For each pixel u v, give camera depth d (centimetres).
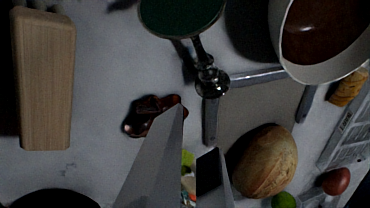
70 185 43.5
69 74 27.7
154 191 11.2
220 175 17.9
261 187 51.8
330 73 40.4
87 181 44.3
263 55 40.9
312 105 53.8
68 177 42.2
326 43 41.2
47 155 38.1
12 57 25.8
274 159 49.2
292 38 39.4
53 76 27.1
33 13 23.8
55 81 27.5
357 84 49.3
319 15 38.9
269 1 32.2
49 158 38.5
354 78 48.5
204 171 18.8
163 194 11.6
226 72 40.4
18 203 41.8
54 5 26.7
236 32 36.6
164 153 13.1
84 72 32.4
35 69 26.1
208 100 41.3
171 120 15.8
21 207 42.6
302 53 40.3
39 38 24.5
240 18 35.4
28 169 38.4
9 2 25.4
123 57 33.0
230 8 34.0
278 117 51.9
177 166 13.6
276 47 32.9
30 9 24.0
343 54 40.9
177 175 13.2
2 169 36.8
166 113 17.2
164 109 39.9
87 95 34.4
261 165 49.4
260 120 50.5
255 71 41.9
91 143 39.6
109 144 41.0
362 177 90.8
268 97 47.1
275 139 49.6
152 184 11.5
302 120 54.0
